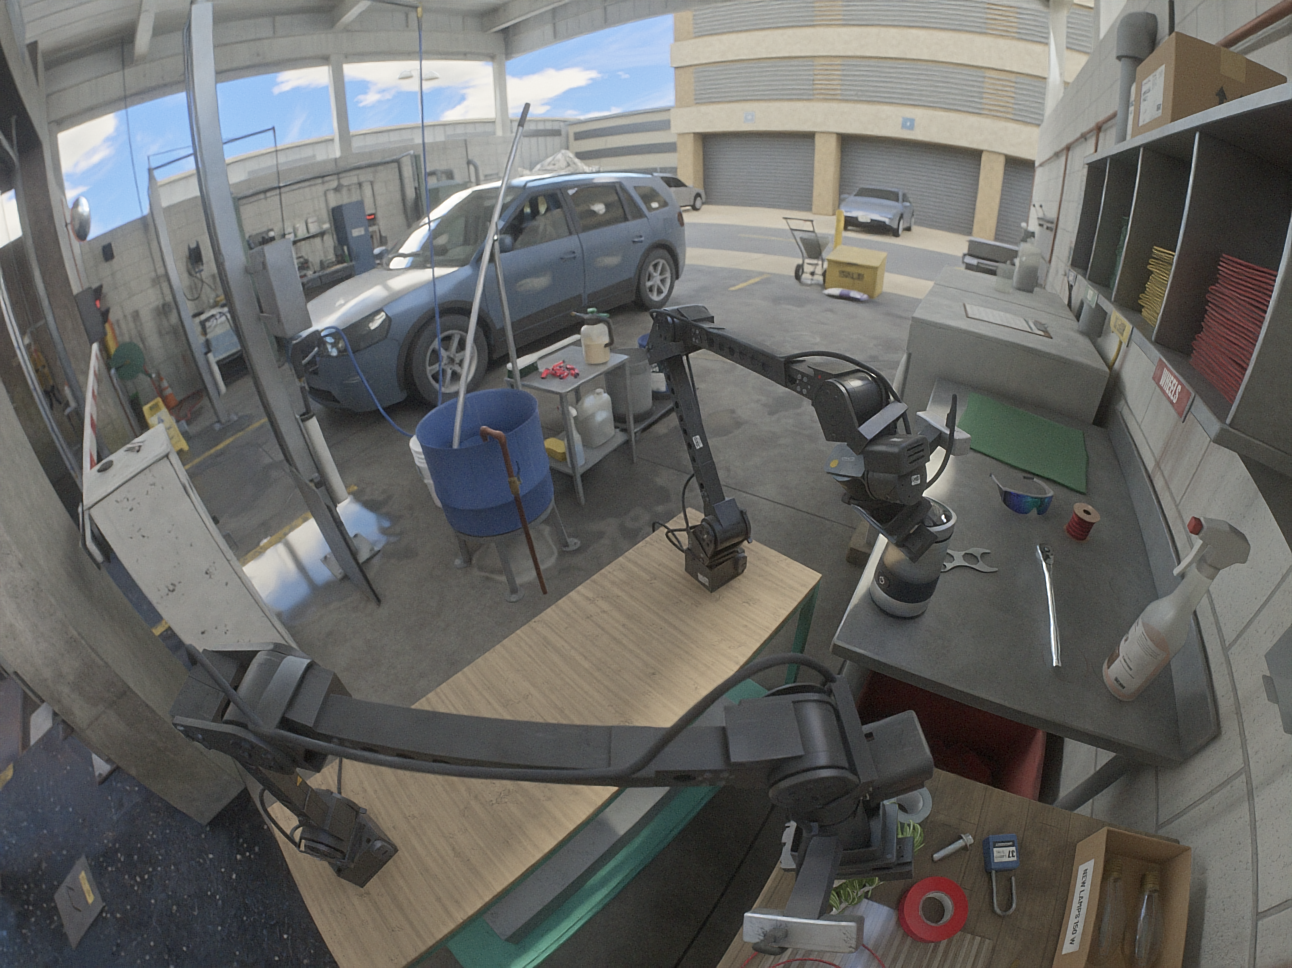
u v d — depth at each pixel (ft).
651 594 3.385
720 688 0.889
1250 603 1.381
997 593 2.433
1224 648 1.488
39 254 4.423
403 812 2.035
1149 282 1.906
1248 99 0.570
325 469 6.098
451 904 1.682
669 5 16.904
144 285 11.292
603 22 18.549
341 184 17.728
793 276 22.372
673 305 17.758
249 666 0.862
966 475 3.367
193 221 12.233
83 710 1.952
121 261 9.931
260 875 2.897
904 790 1.100
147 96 7.728
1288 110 0.430
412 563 6.838
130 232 9.811
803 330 15.265
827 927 0.868
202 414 12.638
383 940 1.456
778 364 2.039
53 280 5.126
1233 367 1.068
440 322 9.977
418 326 9.452
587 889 3.121
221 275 3.940
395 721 0.902
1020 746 3.180
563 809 2.160
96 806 2.574
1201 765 1.319
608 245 13.810
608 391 9.341
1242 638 1.368
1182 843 1.174
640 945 3.073
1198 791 1.253
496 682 2.774
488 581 6.583
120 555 2.617
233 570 3.813
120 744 2.279
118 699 2.316
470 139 22.890
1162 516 2.503
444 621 5.967
